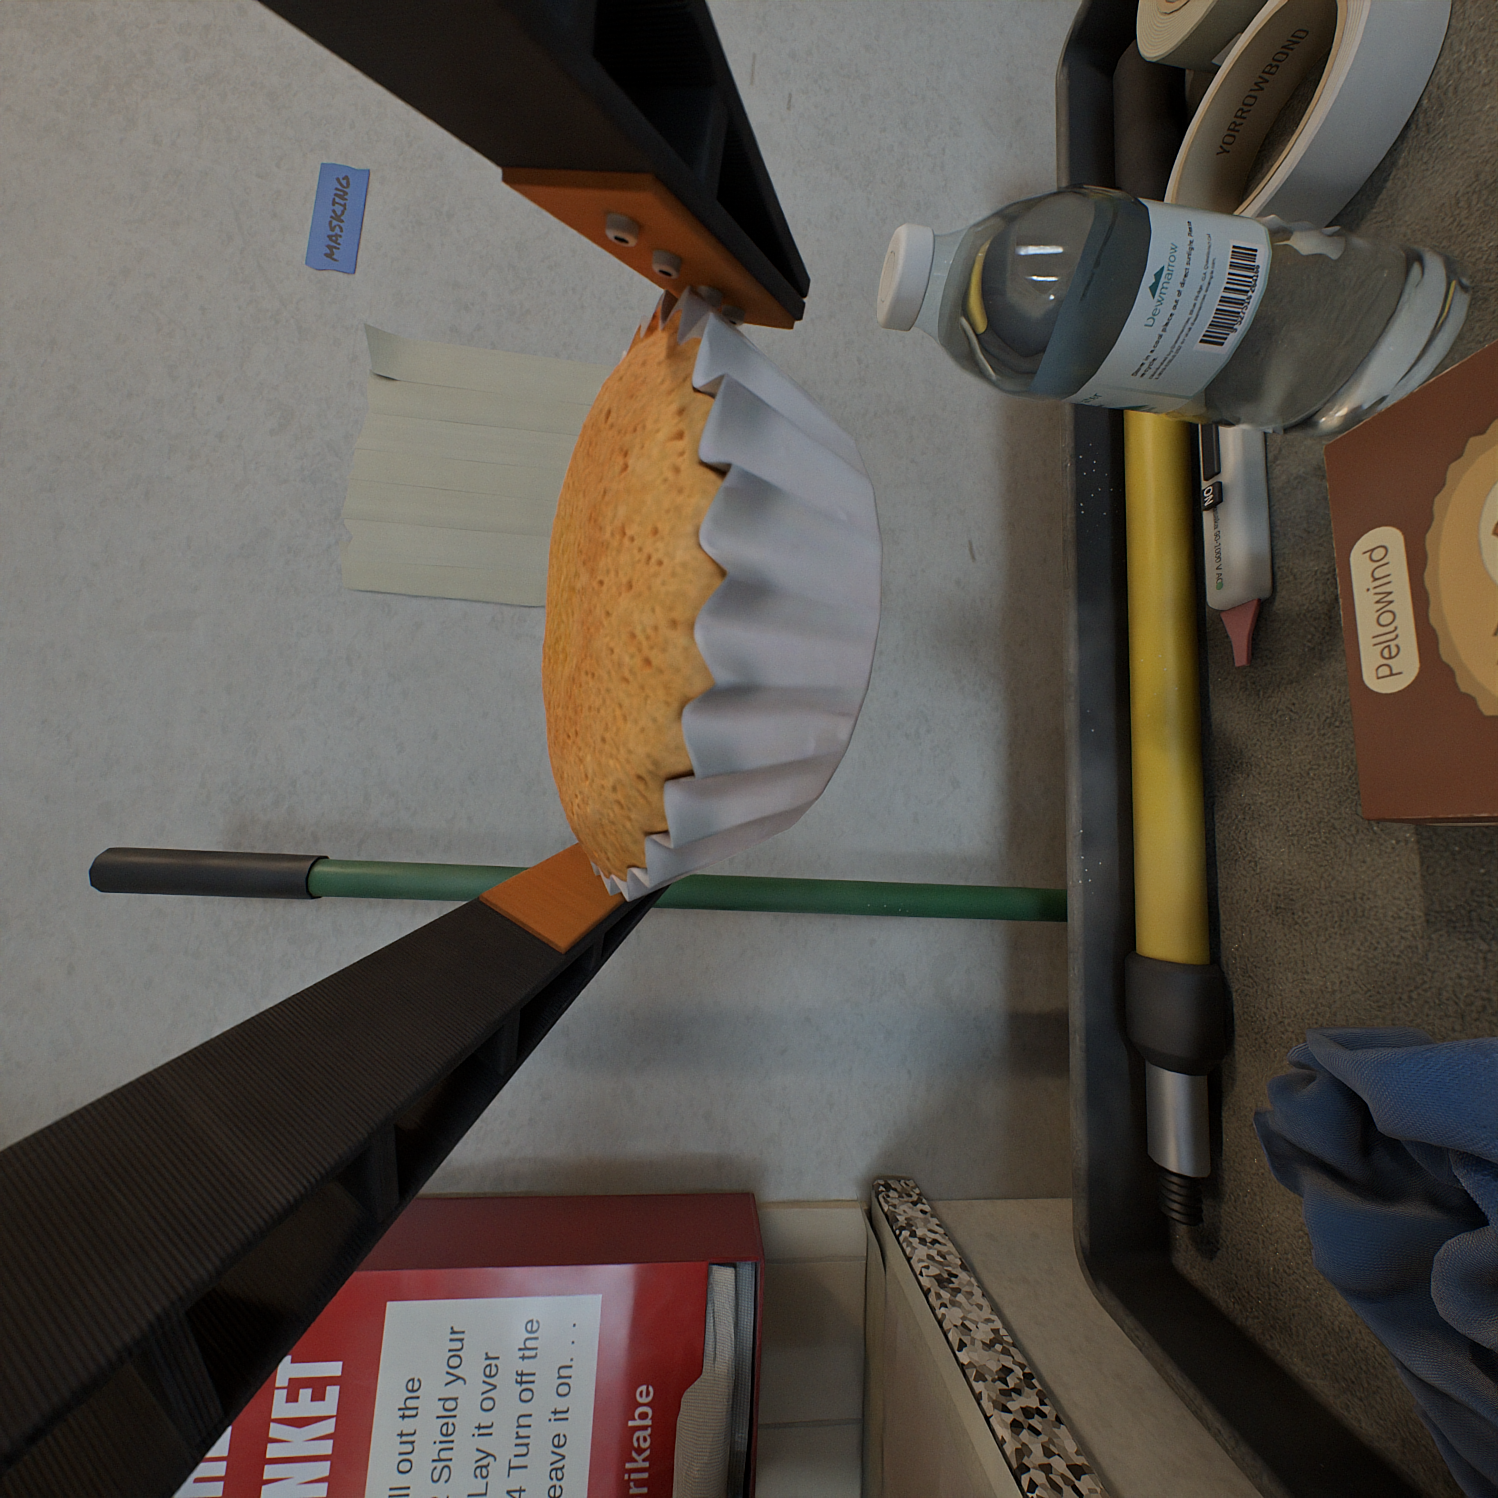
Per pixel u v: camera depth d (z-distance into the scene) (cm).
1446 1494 19.2
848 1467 38.2
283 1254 5.5
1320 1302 23.3
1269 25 25.3
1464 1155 16.4
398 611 42.0
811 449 5.4
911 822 44.5
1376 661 18.8
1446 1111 15.7
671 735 5.1
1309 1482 19.8
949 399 49.1
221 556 41.1
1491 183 20.2
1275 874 26.1
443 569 42.6
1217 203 29.9
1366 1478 20.0
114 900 37.9
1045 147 53.2
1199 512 31.4
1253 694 27.7
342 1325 30.7
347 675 41.1
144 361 42.1
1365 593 19.2
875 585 5.8
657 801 5.5
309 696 40.7
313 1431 30.0
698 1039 41.0
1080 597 33.5
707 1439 31.2
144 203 43.4
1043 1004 44.0
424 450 43.4
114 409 41.5
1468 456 16.8
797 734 5.8
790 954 42.3
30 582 39.5
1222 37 28.1
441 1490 30.3
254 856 32.7
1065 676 33.6
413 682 41.6
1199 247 19.0
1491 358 16.5
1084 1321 31.5
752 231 5.7
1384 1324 19.6
